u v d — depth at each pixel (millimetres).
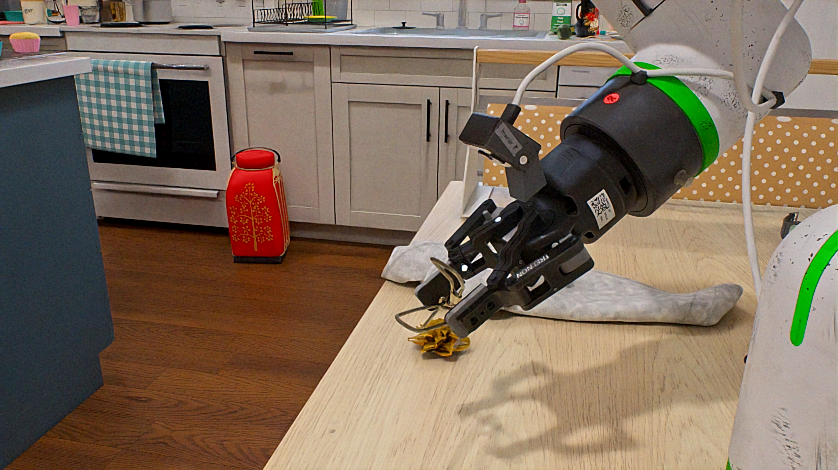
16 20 3304
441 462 542
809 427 315
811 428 315
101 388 1973
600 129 495
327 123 2883
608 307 764
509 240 499
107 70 2904
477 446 561
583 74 2588
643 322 774
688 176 497
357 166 2928
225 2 3352
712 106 494
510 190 518
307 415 599
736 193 1047
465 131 498
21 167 1616
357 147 2899
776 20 505
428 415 601
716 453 556
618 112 496
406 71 2746
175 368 2081
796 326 316
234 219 2795
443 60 2700
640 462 544
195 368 2082
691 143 497
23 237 1640
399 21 3273
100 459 1679
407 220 2953
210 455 1698
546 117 1089
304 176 2997
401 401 621
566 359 695
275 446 1734
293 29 2821
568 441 569
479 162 2807
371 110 2832
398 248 978
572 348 716
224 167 3020
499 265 491
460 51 2667
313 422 589
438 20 3139
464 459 545
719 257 966
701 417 603
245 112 2947
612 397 631
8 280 1606
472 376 662
